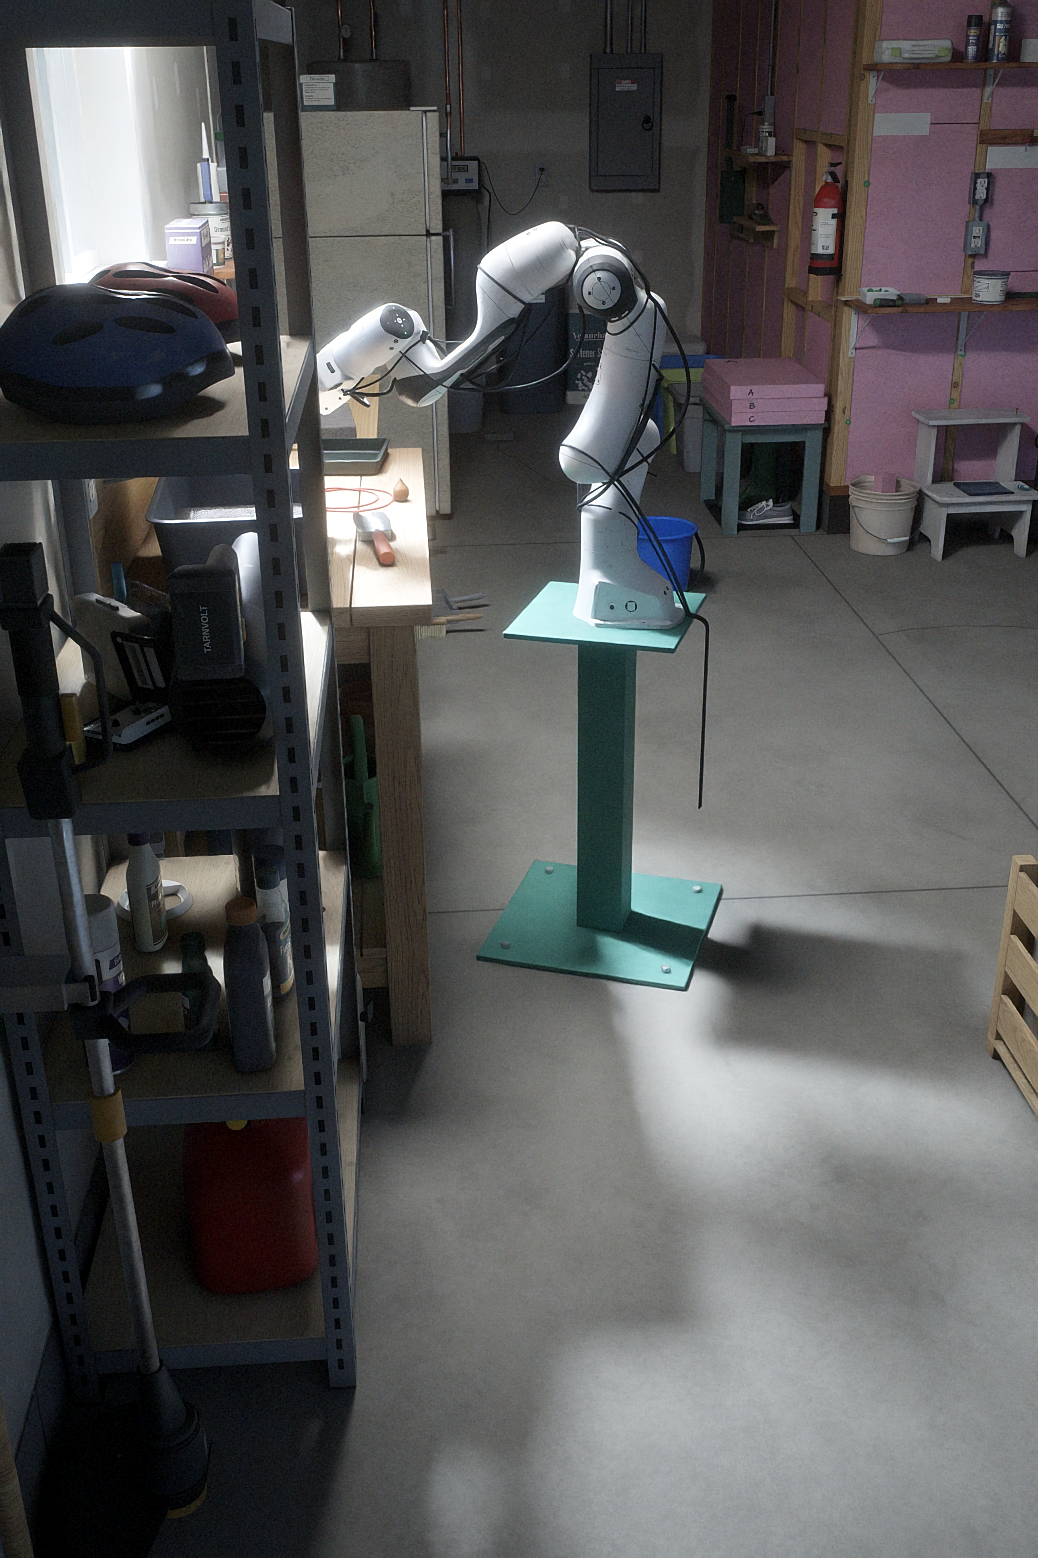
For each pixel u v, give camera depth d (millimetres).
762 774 4098
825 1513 2008
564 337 8609
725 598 5450
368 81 7462
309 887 1859
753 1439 2118
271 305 1573
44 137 2367
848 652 4938
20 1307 1968
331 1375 2191
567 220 8349
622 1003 3104
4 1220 1912
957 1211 2533
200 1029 1647
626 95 8016
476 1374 2228
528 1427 2140
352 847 3102
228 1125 2069
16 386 1690
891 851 3690
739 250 7584
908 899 3478
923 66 5295
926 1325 2305
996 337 5896
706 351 8379
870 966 3222
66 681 2152
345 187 5803
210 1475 2073
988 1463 2077
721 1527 1991
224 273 3572
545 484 6961
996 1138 2704
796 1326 2306
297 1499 2037
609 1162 2655
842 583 5593
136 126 3203
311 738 1960
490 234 8350
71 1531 1911
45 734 1529
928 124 5554
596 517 2962
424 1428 2141
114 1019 1667
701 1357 2253
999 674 4747
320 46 7903
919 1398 2179
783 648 4978
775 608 5344
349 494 3269
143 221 3241
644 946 3280
